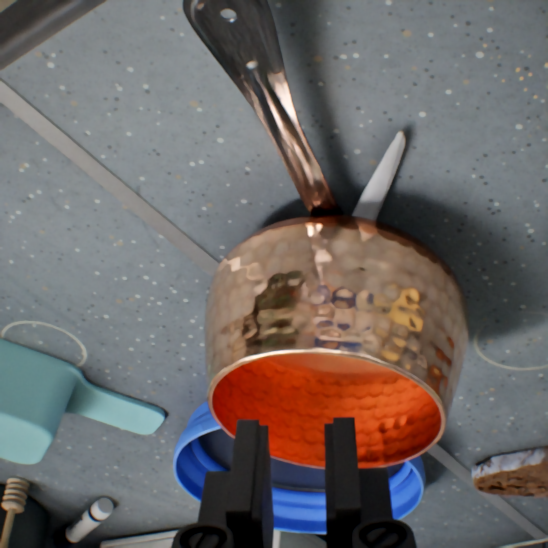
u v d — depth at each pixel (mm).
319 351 468
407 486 751
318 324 473
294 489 804
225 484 226
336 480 211
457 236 542
